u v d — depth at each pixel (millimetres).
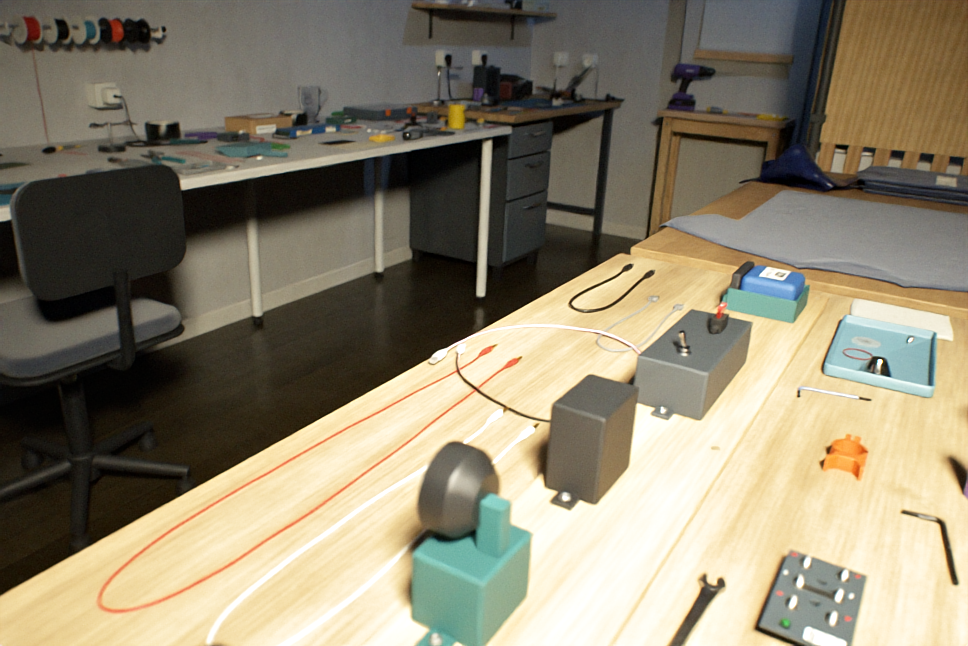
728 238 1427
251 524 568
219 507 586
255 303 2962
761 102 3845
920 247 1427
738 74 3865
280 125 2677
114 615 477
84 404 1809
